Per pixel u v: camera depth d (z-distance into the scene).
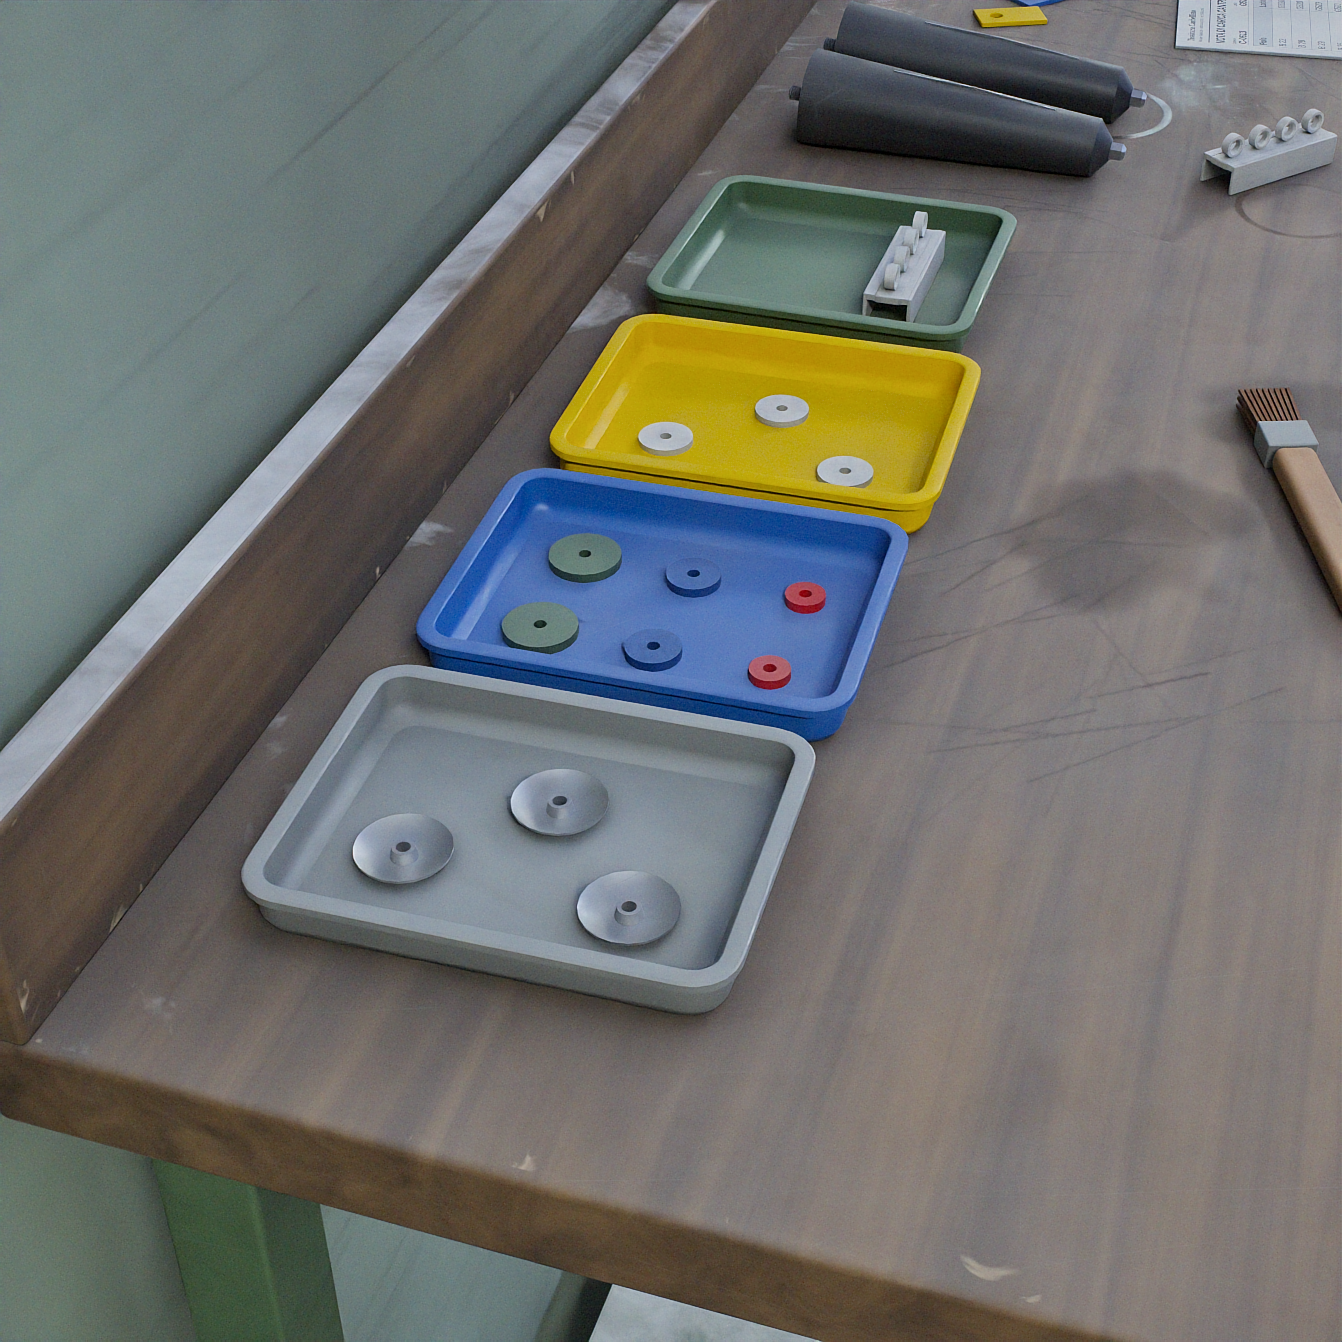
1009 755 0.755
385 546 0.842
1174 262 1.057
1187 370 0.971
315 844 0.713
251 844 0.721
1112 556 0.853
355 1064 0.642
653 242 1.080
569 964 0.646
